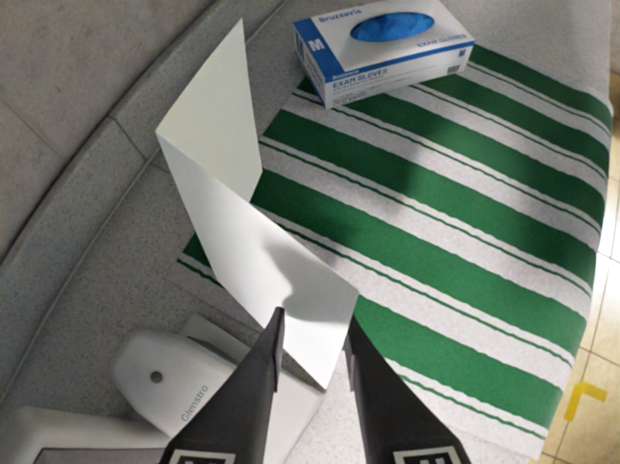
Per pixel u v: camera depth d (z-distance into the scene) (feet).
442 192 1.512
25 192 1.160
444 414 1.196
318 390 1.214
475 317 1.317
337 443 1.189
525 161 1.560
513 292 1.343
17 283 1.182
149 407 0.718
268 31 1.942
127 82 1.401
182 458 0.241
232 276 0.719
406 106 1.683
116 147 1.418
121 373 0.728
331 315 0.464
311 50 1.560
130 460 0.721
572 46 1.876
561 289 1.311
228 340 1.269
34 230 1.184
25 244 1.165
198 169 0.466
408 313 1.338
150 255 1.475
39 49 0.968
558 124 1.635
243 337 1.341
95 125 1.350
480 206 1.479
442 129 1.633
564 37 1.906
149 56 1.441
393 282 1.383
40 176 1.199
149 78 1.417
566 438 3.540
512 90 1.718
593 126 1.605
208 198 0.513
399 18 1.596
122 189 1.561
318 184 1.549
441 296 1.354
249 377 0.363
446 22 1.619
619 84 5.527
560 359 1.224
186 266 1.440
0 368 1.208
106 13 1.134
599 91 1.737
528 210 1.467
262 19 1.934
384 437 0.271
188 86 0.555
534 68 1.781
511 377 1.217
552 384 1.193
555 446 3.522
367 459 0.294
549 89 1.723
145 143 1.572
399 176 1.546
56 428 0.531
